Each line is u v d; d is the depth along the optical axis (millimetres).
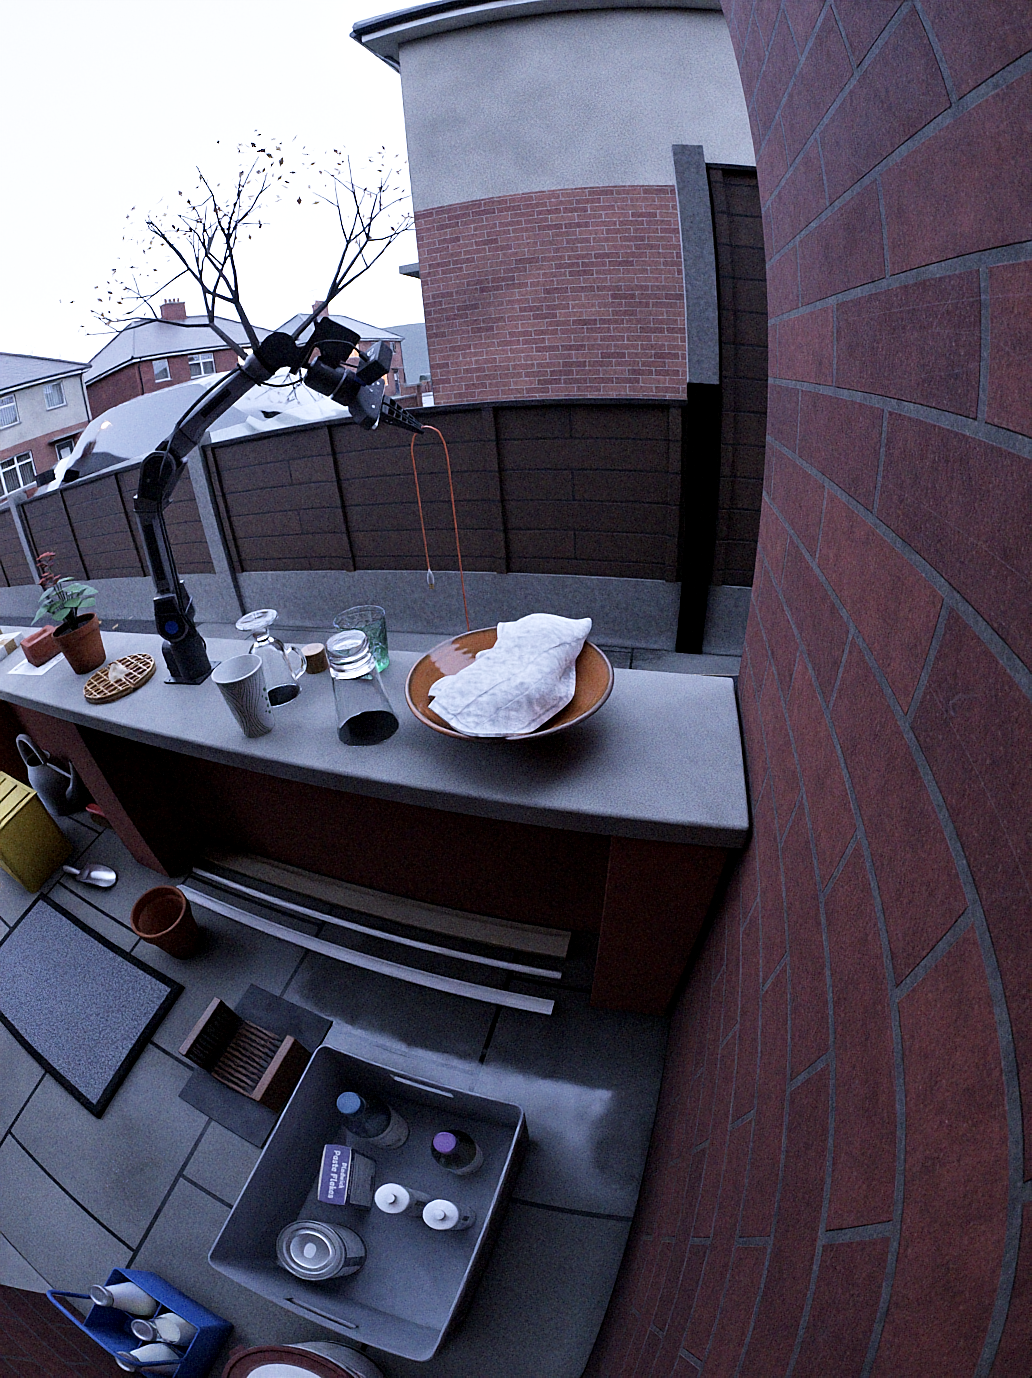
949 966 137
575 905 1030
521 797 628
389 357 756
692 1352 137
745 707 696
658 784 622
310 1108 636
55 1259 319
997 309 105
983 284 108
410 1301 429
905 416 209
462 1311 369
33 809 1182
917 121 91
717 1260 209
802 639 435
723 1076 411
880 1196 104
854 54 97
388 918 1128
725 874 671
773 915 405
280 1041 844
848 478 310
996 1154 62
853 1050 190
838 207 221
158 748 1207
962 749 164
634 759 664
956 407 156
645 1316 260
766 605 600
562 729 614
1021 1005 87
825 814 327
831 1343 55
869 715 271
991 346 117
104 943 1036
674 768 642
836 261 256
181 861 1287
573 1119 728
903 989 166
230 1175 613
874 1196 108
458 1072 826
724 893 651
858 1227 103
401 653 950
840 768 311
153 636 1147
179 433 723
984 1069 91
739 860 596
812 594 407
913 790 203
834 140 181
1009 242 80
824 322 312
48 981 910
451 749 714
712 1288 186
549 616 783
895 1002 168
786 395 465
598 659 743
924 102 76
